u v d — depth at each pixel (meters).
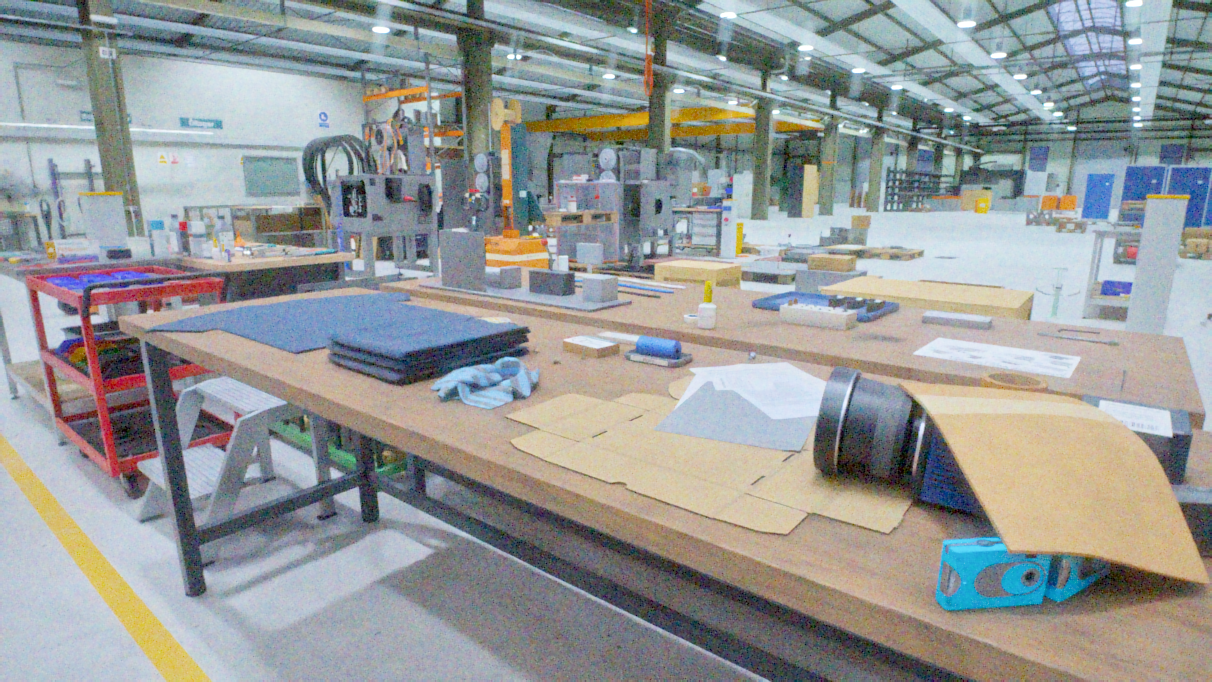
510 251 7.017
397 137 8.526
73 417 3.112
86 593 2.047
